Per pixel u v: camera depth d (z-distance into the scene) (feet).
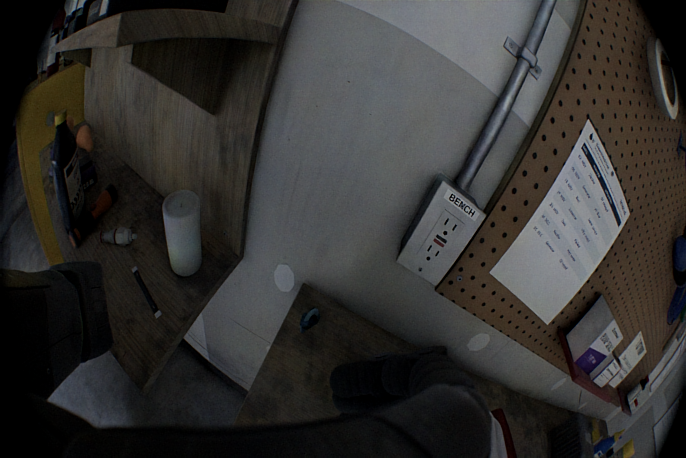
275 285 1.546
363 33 0.731
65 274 0.231
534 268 0.911
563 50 0.468
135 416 1.856
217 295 1.862
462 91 0.745
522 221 0.837
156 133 1.117
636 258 0.598
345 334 1.313
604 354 0.708
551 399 1.516
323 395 1.018
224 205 1.244
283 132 1.020
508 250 0.917
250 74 0.844
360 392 0.258
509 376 1.446
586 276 0.814
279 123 1.002
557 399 1.502
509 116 0.724
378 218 1.116
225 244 1.401
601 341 0.693
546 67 0.551
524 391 1.512
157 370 0.749
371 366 0.262
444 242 0.908
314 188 1.125
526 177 0.748
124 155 1.318
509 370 1.411
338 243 1.244
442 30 0.646
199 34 0.391
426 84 0.776
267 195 1.213
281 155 1.081
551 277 0.899
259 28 0.602
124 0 0.176
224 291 1.790
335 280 1.376
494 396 1.395
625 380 1.033
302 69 0.856
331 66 0.828
